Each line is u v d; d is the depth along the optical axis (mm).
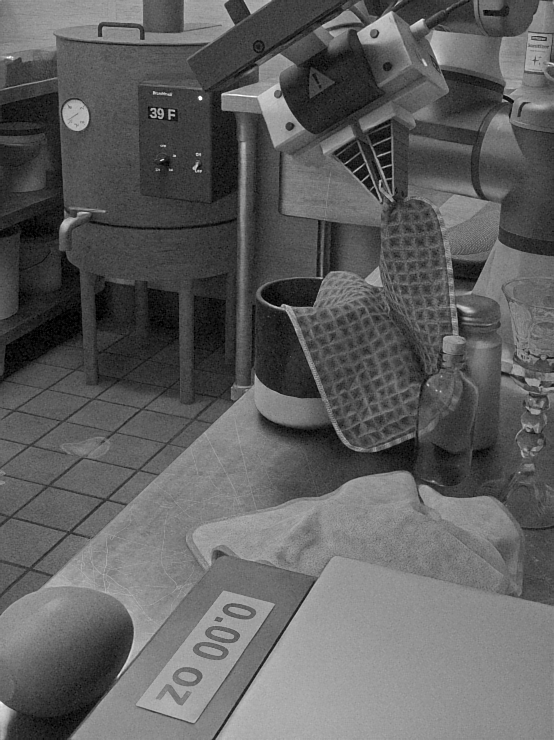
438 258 710
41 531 2295
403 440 736
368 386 734
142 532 642
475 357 720
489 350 721
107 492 2462
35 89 2863
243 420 791
